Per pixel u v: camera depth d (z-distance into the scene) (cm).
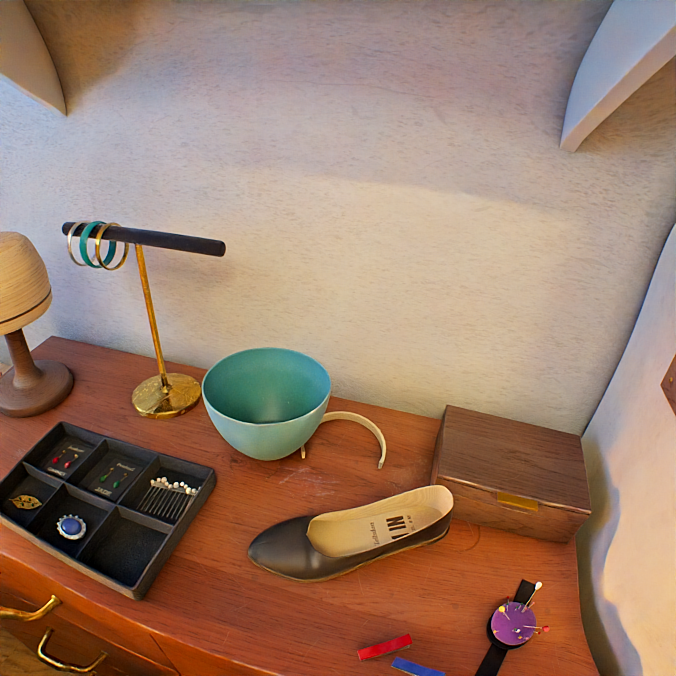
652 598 38.5
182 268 74.0
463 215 57.3
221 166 62.2
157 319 82.1
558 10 41.6
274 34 49.8
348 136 55.5
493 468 54.9
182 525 51.5
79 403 71.4
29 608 66.4
